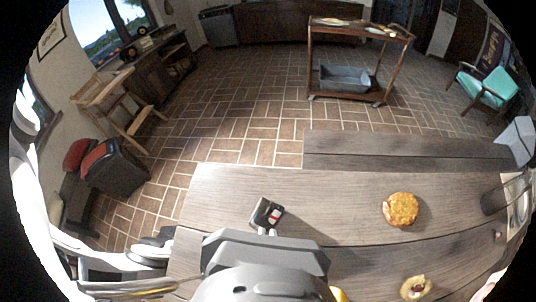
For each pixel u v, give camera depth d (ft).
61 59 1.833
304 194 1.143
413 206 0.954
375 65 6.632
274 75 6.427
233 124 5.002
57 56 1.598
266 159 4.202
